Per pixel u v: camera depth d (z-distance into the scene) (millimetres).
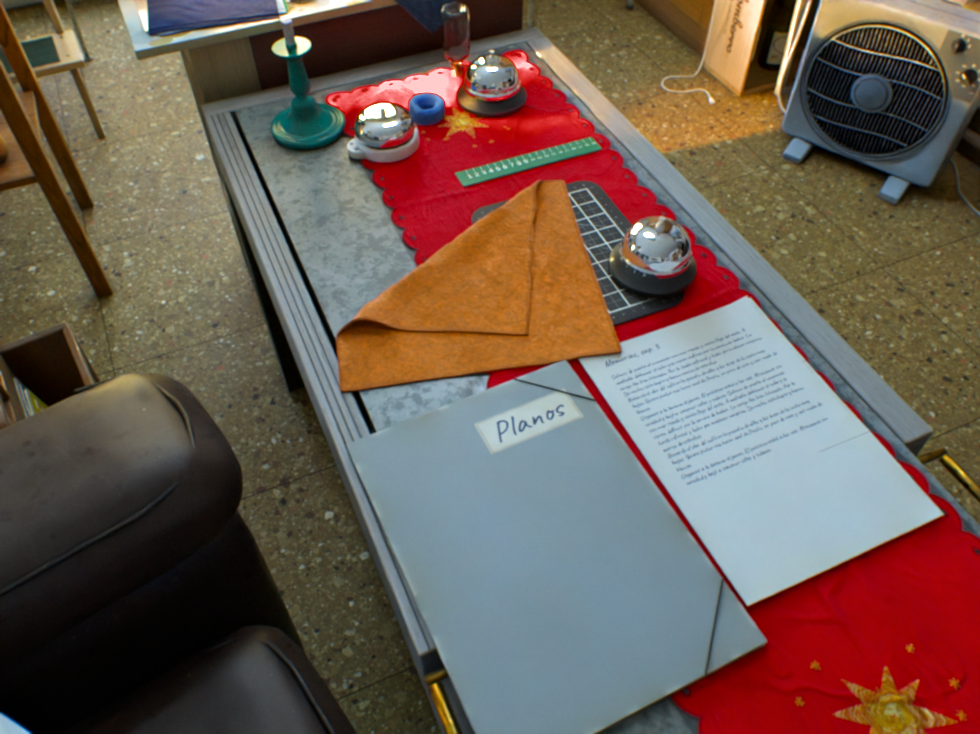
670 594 680
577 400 812
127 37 2491
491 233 973
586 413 801
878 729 618
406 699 1221
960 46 1708
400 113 1072
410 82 1204
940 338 1676
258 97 1185
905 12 1747
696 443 784
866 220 1916
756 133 2144
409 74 1222
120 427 761
